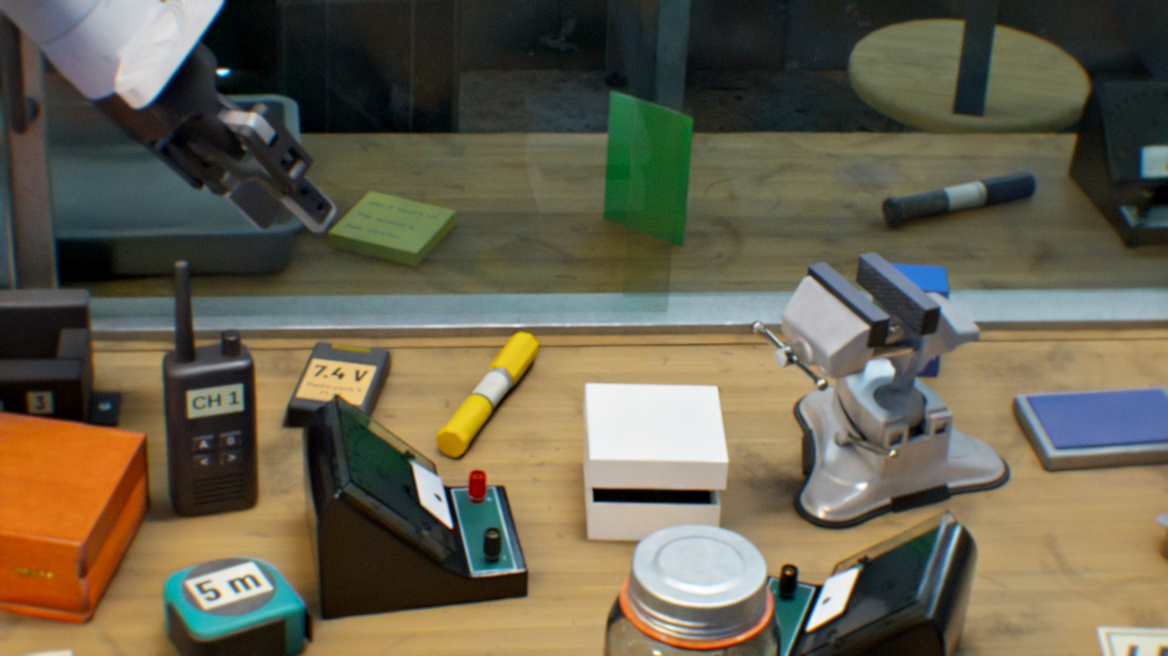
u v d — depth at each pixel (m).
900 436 1.629
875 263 1.605
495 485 1.609
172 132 1.551
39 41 1.467
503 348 1.762
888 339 1.604
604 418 1.601
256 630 1.448
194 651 1.439
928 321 1.564
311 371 1.720
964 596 1.450
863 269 1.610
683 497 1.620
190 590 1.465
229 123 1.507
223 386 1.547
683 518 1.590
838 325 1.556
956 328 1.603
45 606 1.489
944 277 1.765
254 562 1.492
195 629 1.437
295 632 1.468
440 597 1.523
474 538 1.558
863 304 1.556
